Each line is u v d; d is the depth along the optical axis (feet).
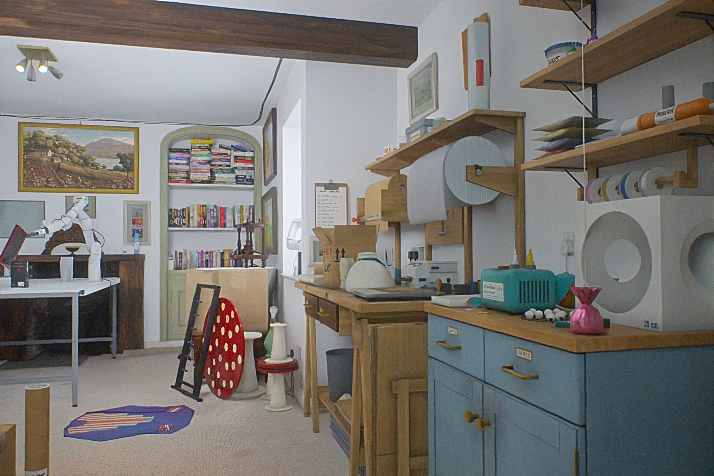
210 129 20.530
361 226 9.630
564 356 3.960
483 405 5.120
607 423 3.863
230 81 15.481
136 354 19.244
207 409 12.689
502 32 8.405
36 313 19.275
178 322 20.196
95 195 19.552
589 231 5.045
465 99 9.607
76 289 12.970
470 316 5.290
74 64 13.998
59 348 19.396
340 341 12.595
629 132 4.928
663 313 4.059
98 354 19.356
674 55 5.318
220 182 20.736
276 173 17.560
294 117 15.117
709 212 4.184
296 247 14.345
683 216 4.123
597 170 6.337
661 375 3.985
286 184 16.249
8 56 13.398
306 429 11.224
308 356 11.875
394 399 6.657
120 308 19.292
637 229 5.176
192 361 18.241
